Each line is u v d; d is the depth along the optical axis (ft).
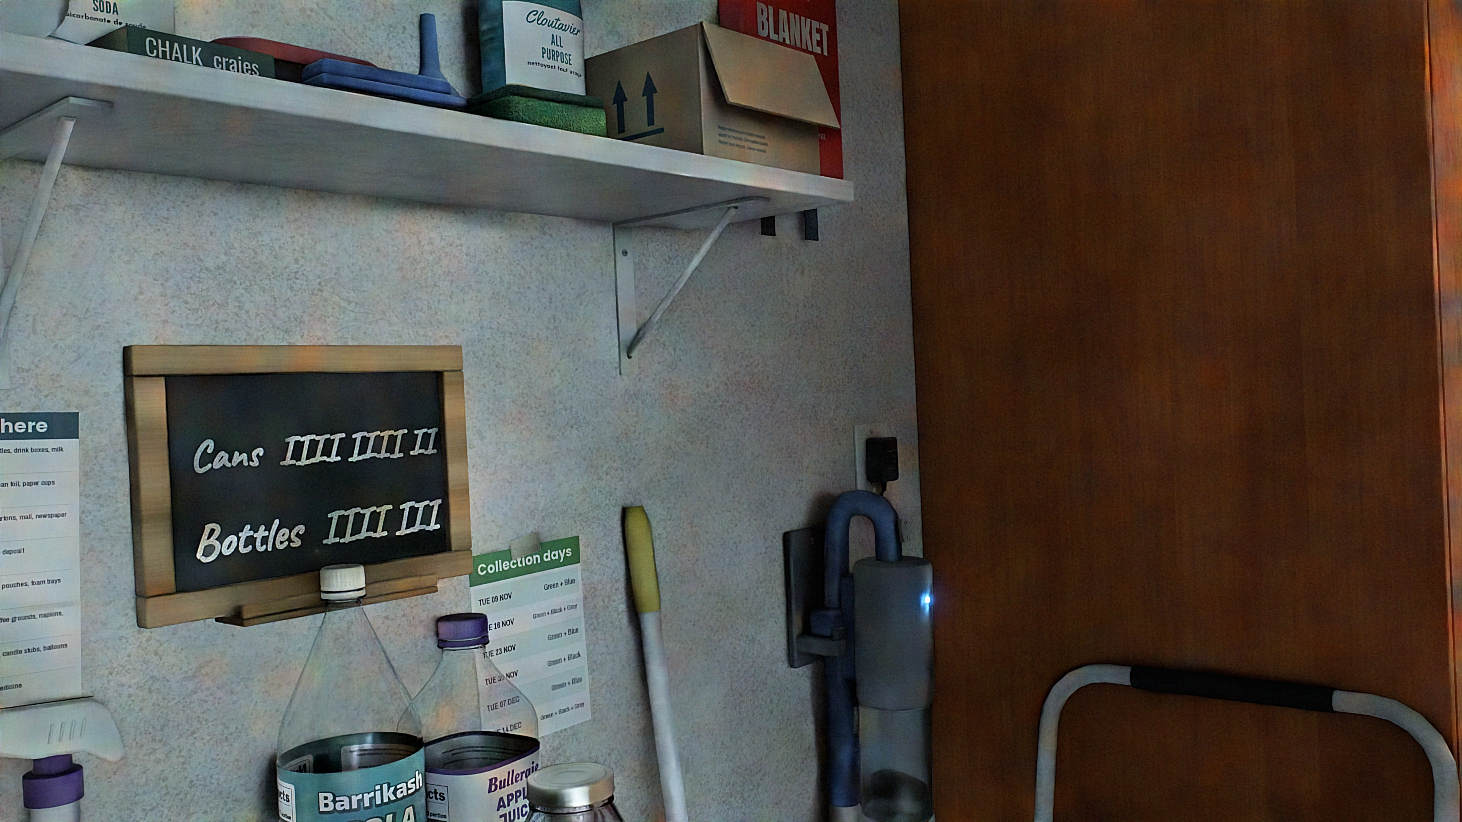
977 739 5.213
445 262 3.509
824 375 4.865
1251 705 4.451
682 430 4.236
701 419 4.311
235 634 3.008
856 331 5.040
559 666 3.779
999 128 5.033
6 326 2.630
